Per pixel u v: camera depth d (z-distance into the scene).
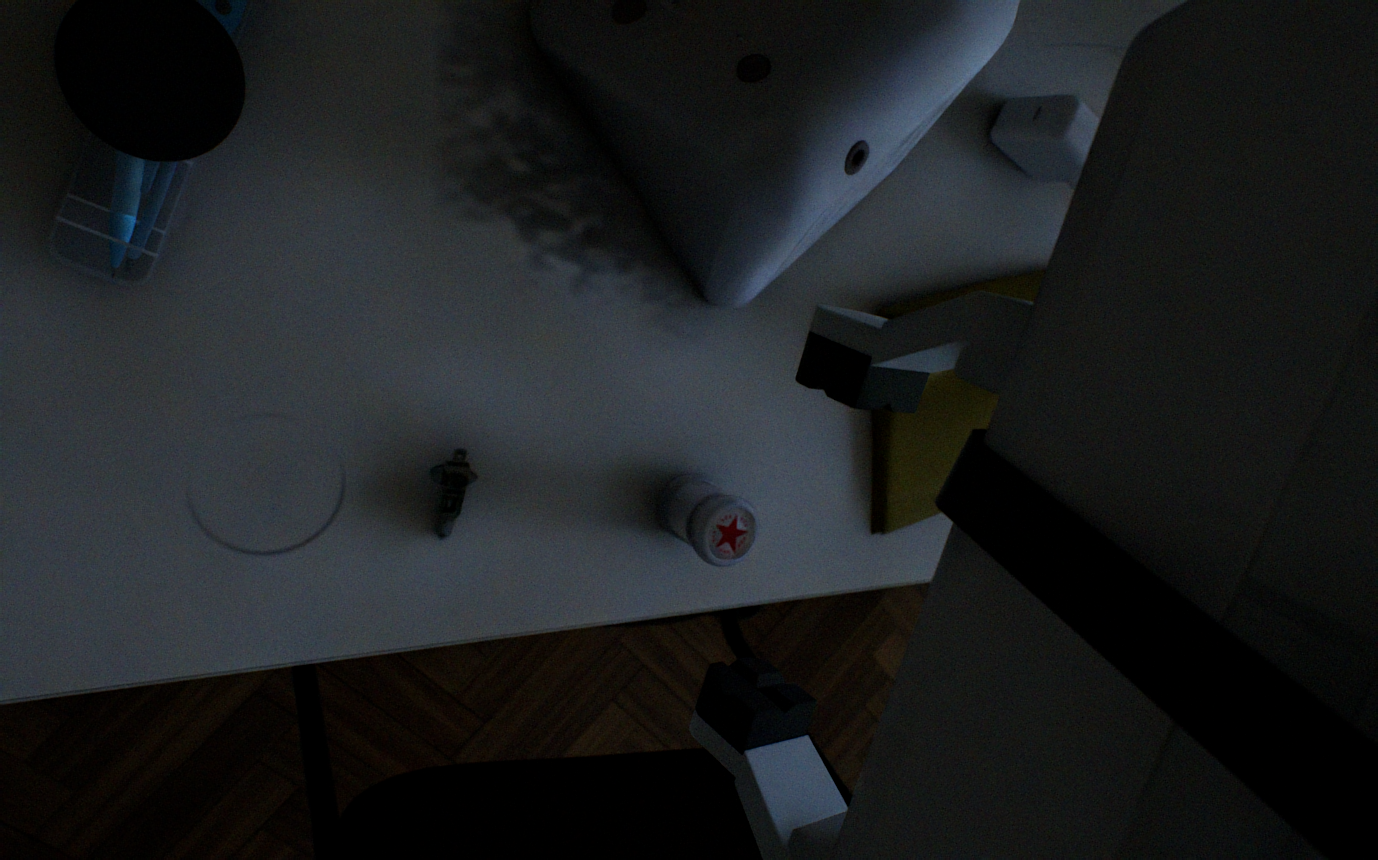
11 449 0.404
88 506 0.422
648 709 1.514
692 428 0.553
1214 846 0.117
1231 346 0.114
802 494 0.603
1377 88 0.103
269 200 0.423
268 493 0.456
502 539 0.517
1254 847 0.114
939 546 0.671
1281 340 0.110
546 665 1.407
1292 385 0.109
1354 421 0.107
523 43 0.454
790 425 0.585
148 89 0.357
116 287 0.405
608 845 0.683
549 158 0.474
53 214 0.389
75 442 0.414
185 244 0.413
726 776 0.784
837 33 0.390
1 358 0.394
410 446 0.481
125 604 0.440
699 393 0.549
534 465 0.514
